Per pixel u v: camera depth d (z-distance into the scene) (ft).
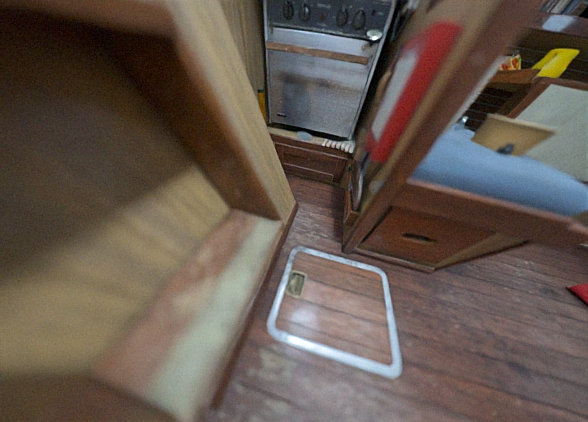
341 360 1.245
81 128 0.520
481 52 0.585
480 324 1.581
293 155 2.909
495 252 1.432
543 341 1.524
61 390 0.397
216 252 0.894
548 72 1.771
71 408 0.360
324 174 3.018
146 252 0.686
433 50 0.773
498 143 1.233
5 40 0.396
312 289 1.652
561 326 1.660
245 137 1.380
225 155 0.802
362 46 1.894
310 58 2.122
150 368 0.528
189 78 0.567
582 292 1.911
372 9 1.699
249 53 2.041
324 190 3.063
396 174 1.061
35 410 0.324
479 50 0.586
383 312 1.565
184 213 0.857
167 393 0.490
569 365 1.393
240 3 1.666
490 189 1.054
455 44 0.733
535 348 1.469
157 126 0.740
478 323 1.586
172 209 0.798
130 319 0.623
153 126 0.724
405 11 1.541
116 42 0.537
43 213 0.447
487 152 1.177
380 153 1.234
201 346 0.588
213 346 0.593
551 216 0.971
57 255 0.468
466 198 1.034
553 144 2.052
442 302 1.710
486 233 1.262
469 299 1.773
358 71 2.093
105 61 0.574
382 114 1.259
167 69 0.562
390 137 1.129
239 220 1.096
